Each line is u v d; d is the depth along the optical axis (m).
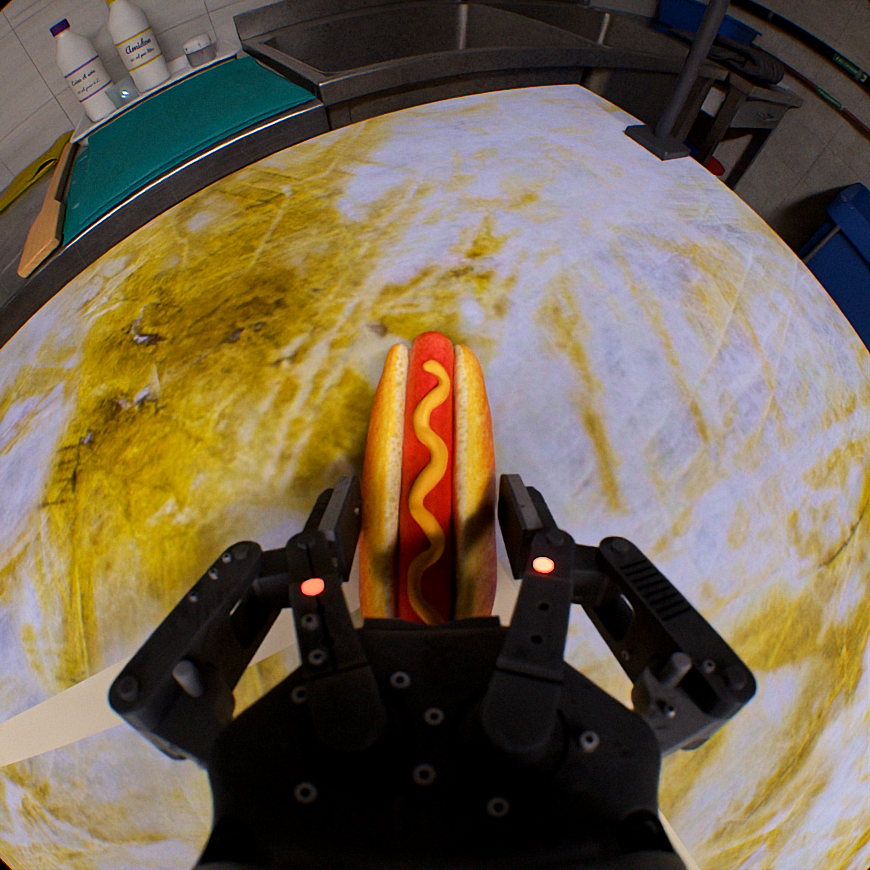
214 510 0.173
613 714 0.051
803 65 0.530
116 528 0.167
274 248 0.231
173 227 0.246
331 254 0.227
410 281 0.219
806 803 0.100
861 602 0.148
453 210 0.242
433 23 0.584
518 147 0.275
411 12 0.537
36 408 0.192
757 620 0.153
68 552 0.160
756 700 0.137
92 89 0.316
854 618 0.145
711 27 0.148
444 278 0.220
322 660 0.056
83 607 0.150
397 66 0.355
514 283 0.219
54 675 0.132
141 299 0.220
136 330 0.211
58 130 0.382
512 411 0.192
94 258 0.285
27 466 0.177
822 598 0.153
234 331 0.208
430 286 0.217
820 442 0.188
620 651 0.081
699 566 0.165
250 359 0.201
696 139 1.193
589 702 0.054
